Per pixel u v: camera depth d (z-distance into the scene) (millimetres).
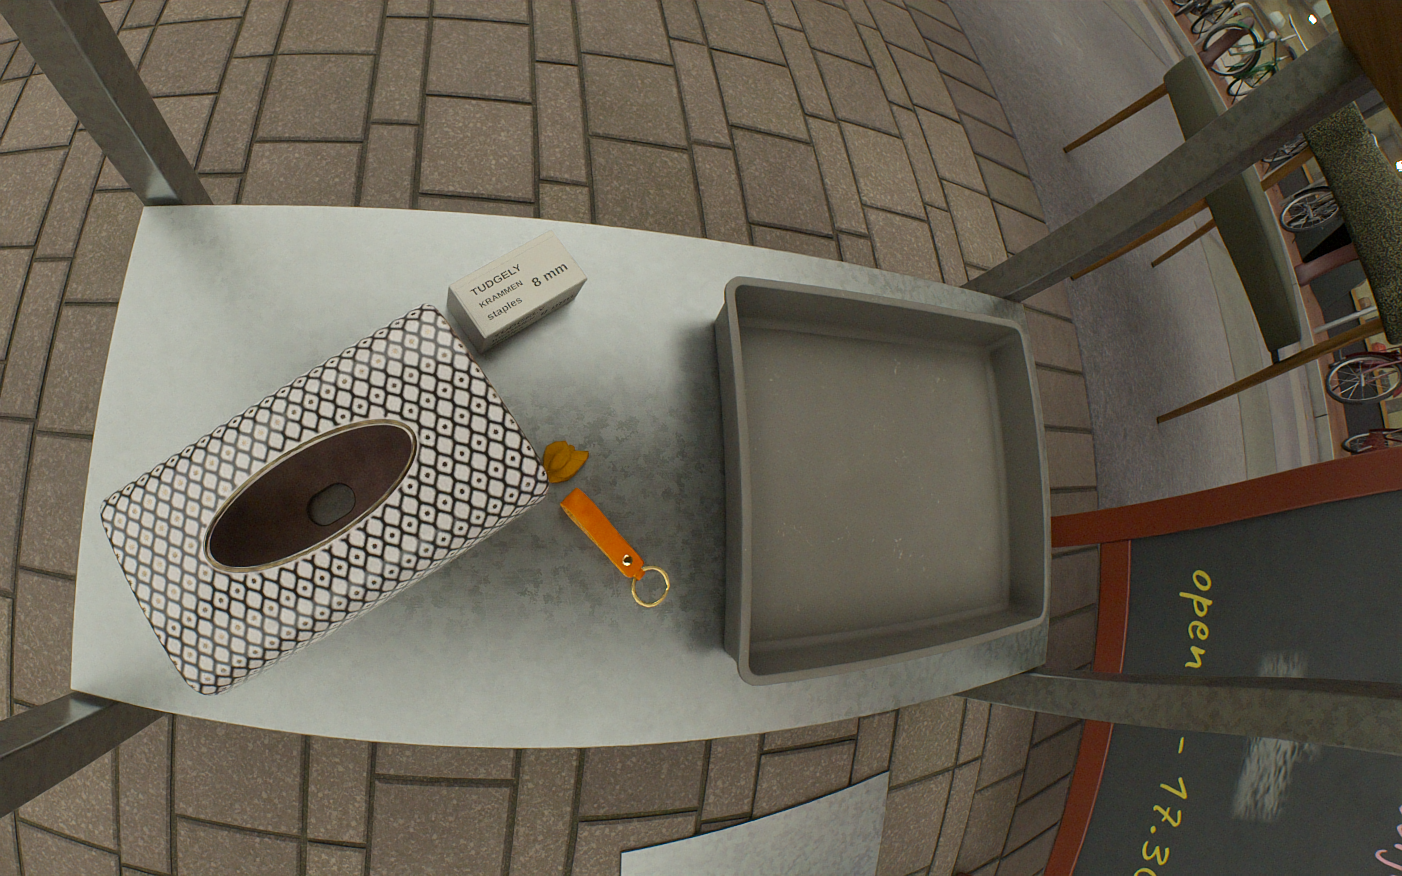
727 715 361
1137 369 638
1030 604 336
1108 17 1068
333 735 361
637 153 701
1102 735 315
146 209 456
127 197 687
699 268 443
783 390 415
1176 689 156
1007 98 785
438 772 531
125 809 512
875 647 342
